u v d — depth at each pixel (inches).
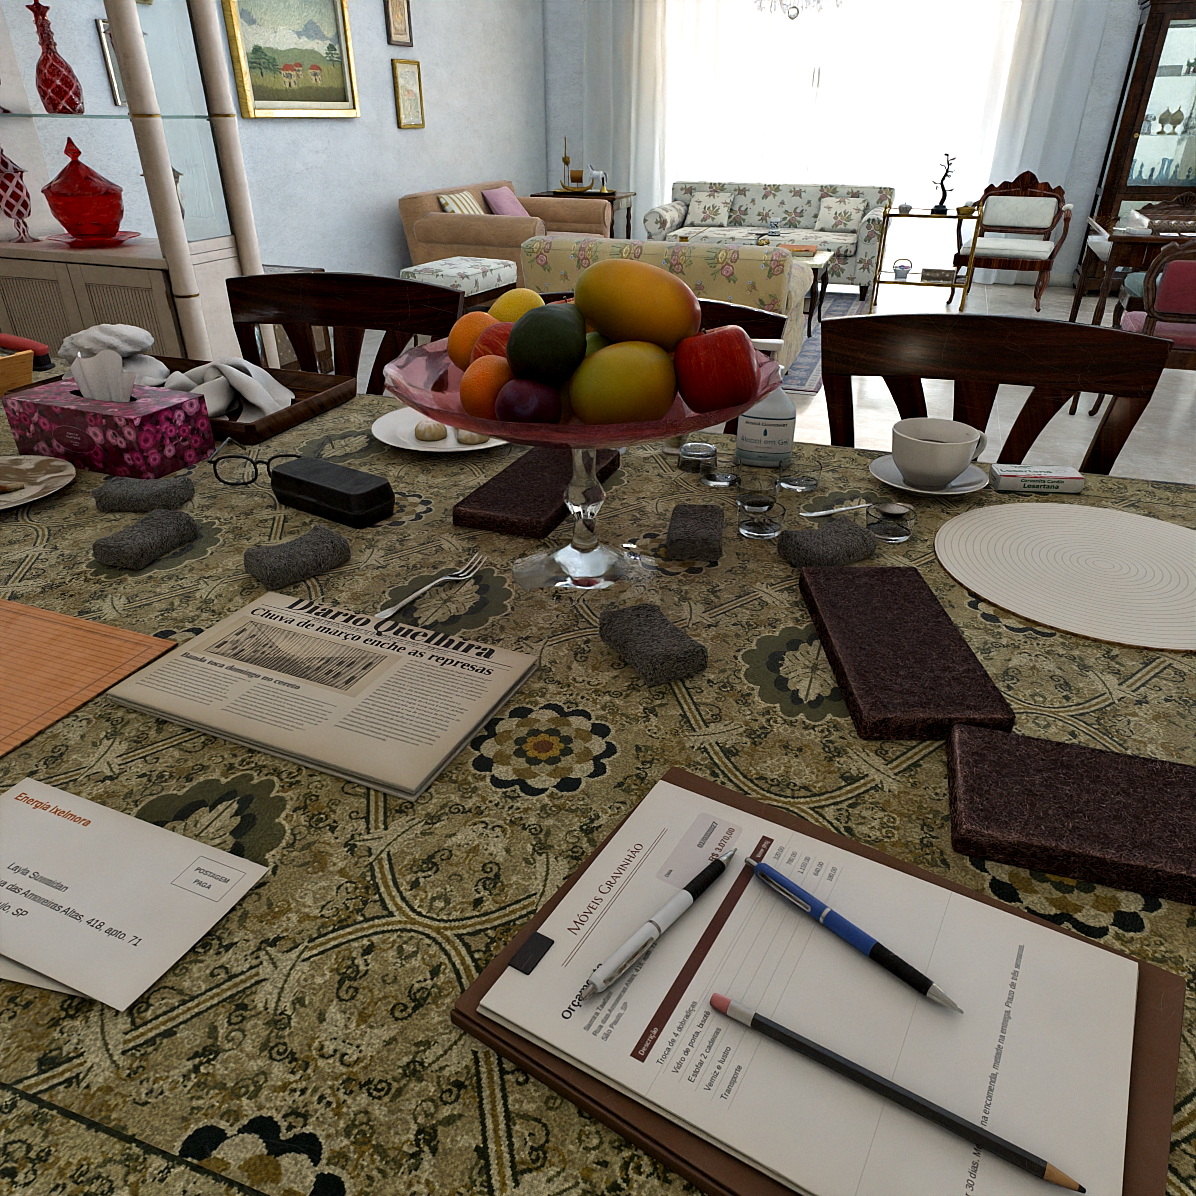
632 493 44.43
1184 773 24.40
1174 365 133.14
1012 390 169.21
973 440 42.29
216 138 114.12
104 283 114.66
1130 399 51.81
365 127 207.48
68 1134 16.67
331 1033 18.46
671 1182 15.93
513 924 20.91
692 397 30.99
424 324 66.08
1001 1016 18.10
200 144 163.46
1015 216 242.93
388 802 24.58
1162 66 229.87
